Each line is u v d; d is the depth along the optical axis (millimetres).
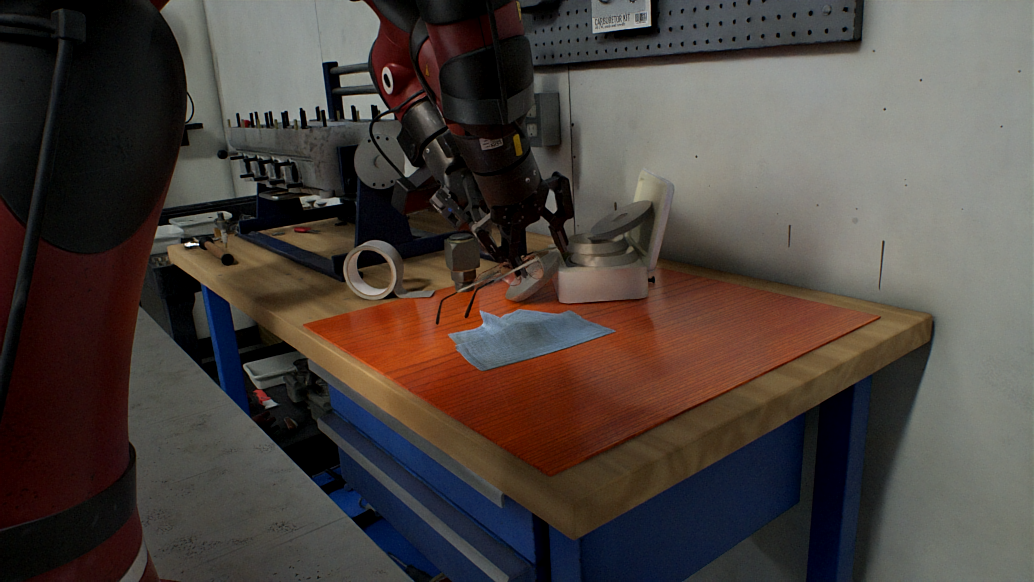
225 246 1666
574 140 1457
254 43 2820
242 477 598
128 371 330
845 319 941
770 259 1148
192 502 565
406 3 883
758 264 1169
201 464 624
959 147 887
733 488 916
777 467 974
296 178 1401
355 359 922
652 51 1220
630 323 980
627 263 1086
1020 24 805
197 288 1859
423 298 1156
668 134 1259
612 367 837
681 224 1281
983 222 884
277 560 488
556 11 1386
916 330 923
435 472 870
